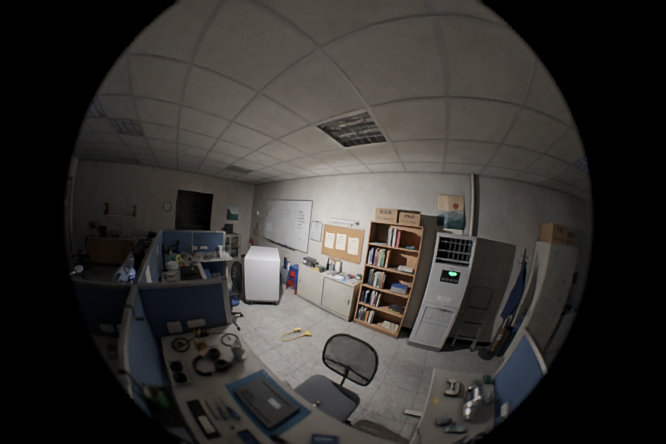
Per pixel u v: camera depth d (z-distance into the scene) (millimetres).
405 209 2273
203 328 828
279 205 4193
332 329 2137
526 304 742
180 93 603
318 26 349
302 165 2708
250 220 5225
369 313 2331
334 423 341
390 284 2328
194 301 805
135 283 441
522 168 829
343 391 739
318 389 750
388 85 712
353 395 696
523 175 926
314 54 538
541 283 555
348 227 2881
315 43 461
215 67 504
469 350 1196
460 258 1599
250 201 5147
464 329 1461
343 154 2025
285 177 3802
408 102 815
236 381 502
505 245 1264
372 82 718
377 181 2575
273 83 770
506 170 1080
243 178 4213
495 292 1267
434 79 534
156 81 335
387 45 415
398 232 2083
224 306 1017
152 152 1519
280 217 4134
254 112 1115
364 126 1327
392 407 711
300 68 651
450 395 348
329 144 1761
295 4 207
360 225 2737
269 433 216
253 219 5158
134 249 811
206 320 863
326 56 551
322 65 626
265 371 660
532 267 855
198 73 494
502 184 1308
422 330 1618
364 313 2294
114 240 1238
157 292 569
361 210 2739
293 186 3891
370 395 919
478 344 1214
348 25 334
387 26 297
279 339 1736
